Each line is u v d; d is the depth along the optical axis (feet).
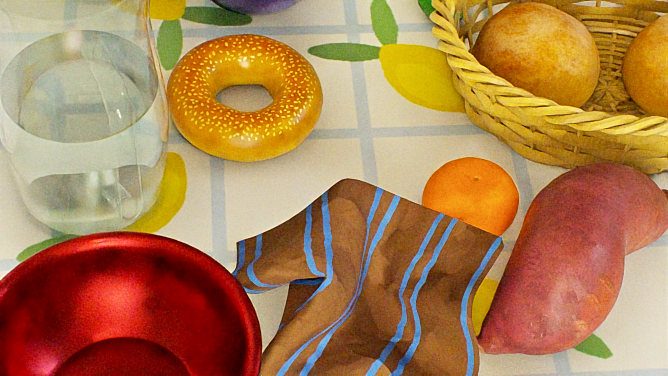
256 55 3.235
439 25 3.153
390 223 2.983
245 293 2.729
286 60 3.220
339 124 3.252
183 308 2.840
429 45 3.424
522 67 3.158
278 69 3.216
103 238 2.797
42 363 2.794
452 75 3.280
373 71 3.362
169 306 2.851
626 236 2.824
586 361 2.876
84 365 2.814
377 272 2.960
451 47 3.096
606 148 3.092
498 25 3.224
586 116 2.983
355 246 2.865
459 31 3.307
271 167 3.164
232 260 2.999
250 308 2.705
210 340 2.805
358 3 3.505
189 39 3.404
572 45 3.176
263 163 3.170
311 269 2.772
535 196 3.142
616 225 2.792
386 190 3.135
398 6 3.504
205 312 2.814
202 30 3.425
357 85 3.331
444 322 2.811
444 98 3.316
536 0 3.445
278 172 3.155
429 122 3.267
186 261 2.789
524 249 2.782
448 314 2.792
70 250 2.783
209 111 3.110
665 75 3.181
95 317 2.855
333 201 2.922
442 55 3.404
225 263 2.993
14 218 3.046
